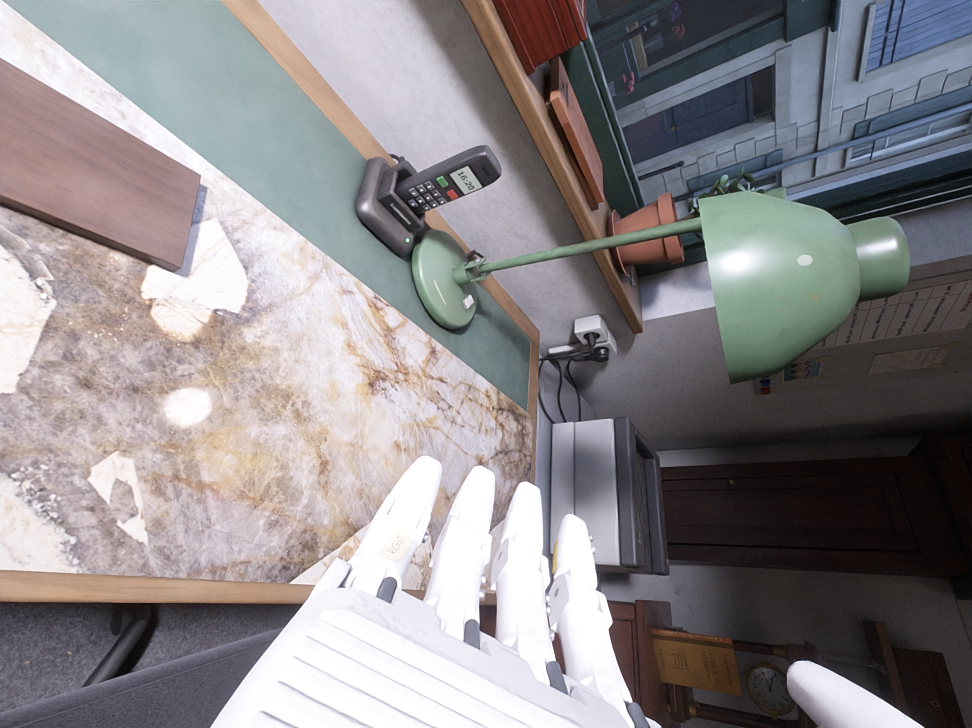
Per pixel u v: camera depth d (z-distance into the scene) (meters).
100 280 0.313
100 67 0.336
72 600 0.278
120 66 0.348
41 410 0.276
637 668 1.275
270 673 0.055
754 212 0.272
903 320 0.950
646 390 1.395
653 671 1.301
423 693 0.055
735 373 0.298
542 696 0.074
